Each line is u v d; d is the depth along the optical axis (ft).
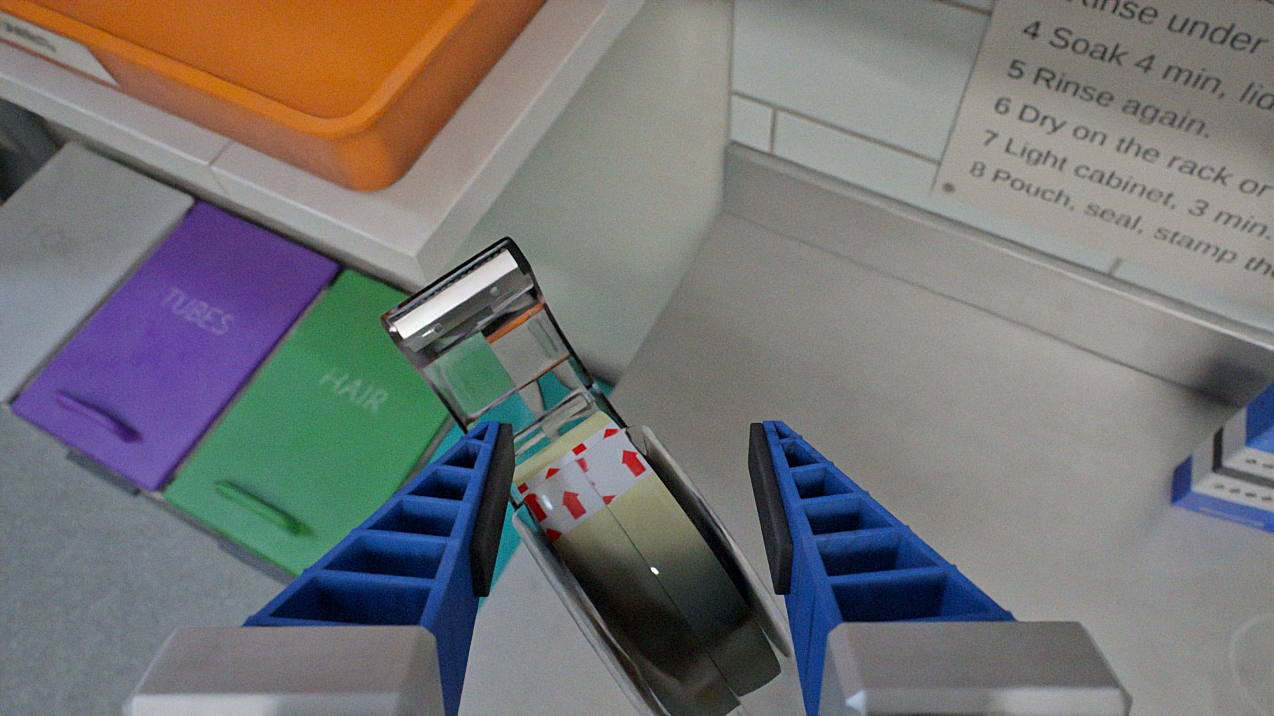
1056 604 1.579
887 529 0.382
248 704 0.277
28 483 5.056
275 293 3.287
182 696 0.278
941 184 1.665
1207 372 1.697
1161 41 1.254
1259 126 1.284
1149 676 1.515
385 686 0.282
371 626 0.305
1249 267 1.485
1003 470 1.701
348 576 0.349
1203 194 1.417
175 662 0.290
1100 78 1.343
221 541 3.013
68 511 4.963
